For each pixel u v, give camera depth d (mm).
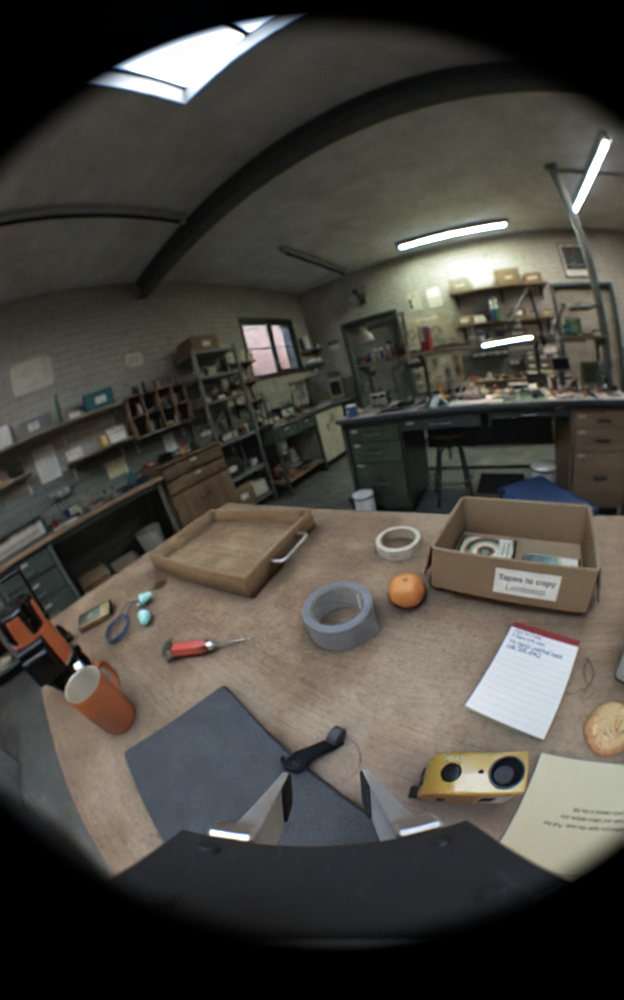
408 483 2222
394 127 831
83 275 1444
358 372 4578
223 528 878
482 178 1319
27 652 220
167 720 275
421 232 2538
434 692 273
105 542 2064
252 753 220
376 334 4146
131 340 2187
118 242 1318
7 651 1026
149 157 664
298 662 368
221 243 2039
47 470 1606
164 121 447
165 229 1468
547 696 200
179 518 2231
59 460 1703
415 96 462
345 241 2643
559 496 1353
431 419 1909
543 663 241
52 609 1207
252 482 3250
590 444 1341
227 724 259
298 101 570
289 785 103
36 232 647
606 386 1375
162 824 114
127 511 2273
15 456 1345
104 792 136
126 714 258
